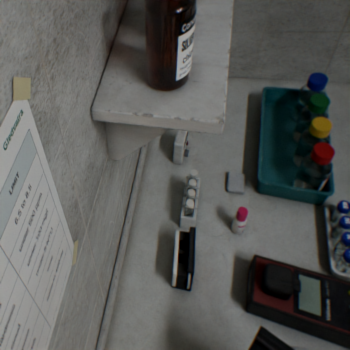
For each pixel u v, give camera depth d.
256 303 0.737
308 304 0.711
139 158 1.044
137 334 0.818
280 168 0.957
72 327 0.580
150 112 0.490
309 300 0.714
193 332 0.790
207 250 0.886
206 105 0.470
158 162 1.079
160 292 0.858
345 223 0.775
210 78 0.497
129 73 0.549
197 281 0.850
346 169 0.912
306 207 0.883
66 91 0.430
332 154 0.802
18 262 0.355
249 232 0.884
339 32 0.981
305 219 0.867
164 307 0.836
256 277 0.766
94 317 0.730
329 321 0.686
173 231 0.939
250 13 1.036
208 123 0.457
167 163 1.068
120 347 0.811
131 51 0.579
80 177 0.525
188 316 0.811
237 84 1.176
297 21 1.002
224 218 0.922
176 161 1.047
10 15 0.291
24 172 0.344
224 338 0.767
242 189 0.943
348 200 0.866
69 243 0.506
